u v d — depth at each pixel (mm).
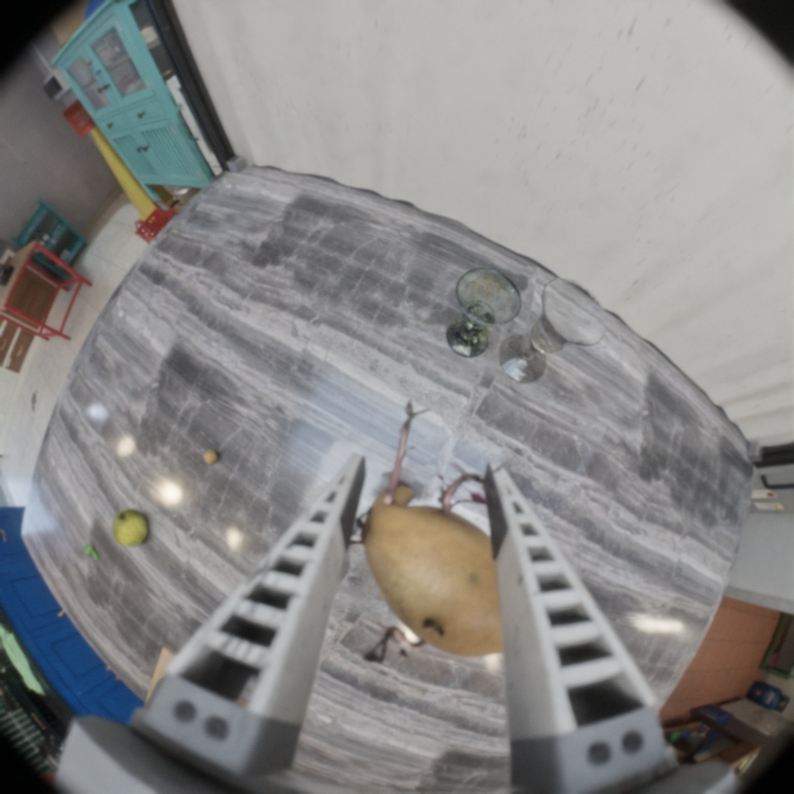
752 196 135
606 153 247
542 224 424
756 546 694
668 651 333
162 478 407
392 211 530
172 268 501
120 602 343
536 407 447
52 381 1359
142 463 410
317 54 251
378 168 476
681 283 327
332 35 212
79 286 1414
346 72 279
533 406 447
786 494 461
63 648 437
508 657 54
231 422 432
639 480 422
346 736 310
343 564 391
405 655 66
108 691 444
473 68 223
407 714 327
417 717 326
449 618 79
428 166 423
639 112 166
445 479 421
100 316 477
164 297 484
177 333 466
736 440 440
